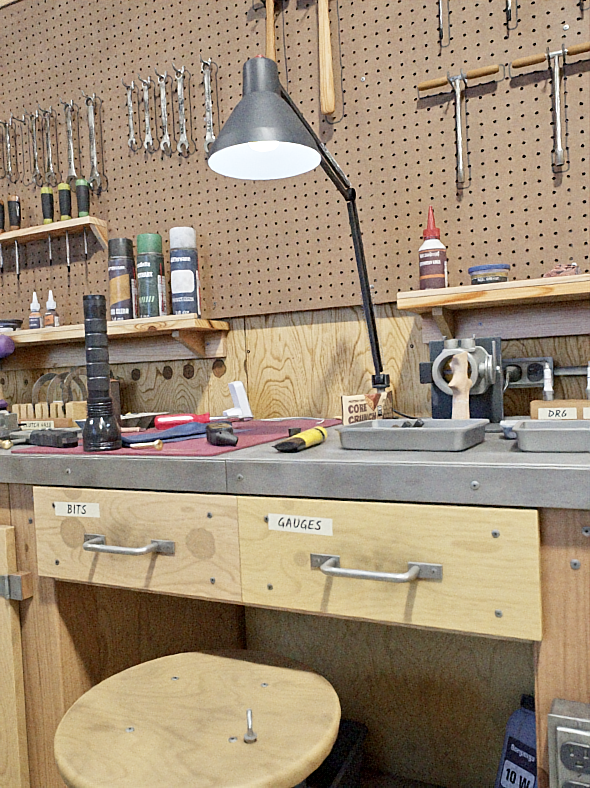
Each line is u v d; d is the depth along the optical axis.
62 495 0.942
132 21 1.600
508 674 1.242
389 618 0.732
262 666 0.849
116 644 1.111
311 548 0.770
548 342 1.241
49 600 0.993
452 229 1.285
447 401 1.107
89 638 1.049
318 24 1.387
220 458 0.822
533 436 0.734
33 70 1.751
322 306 1.415
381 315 1.383
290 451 0.846
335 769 1.333
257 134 0.811
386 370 1.384
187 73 1.538
